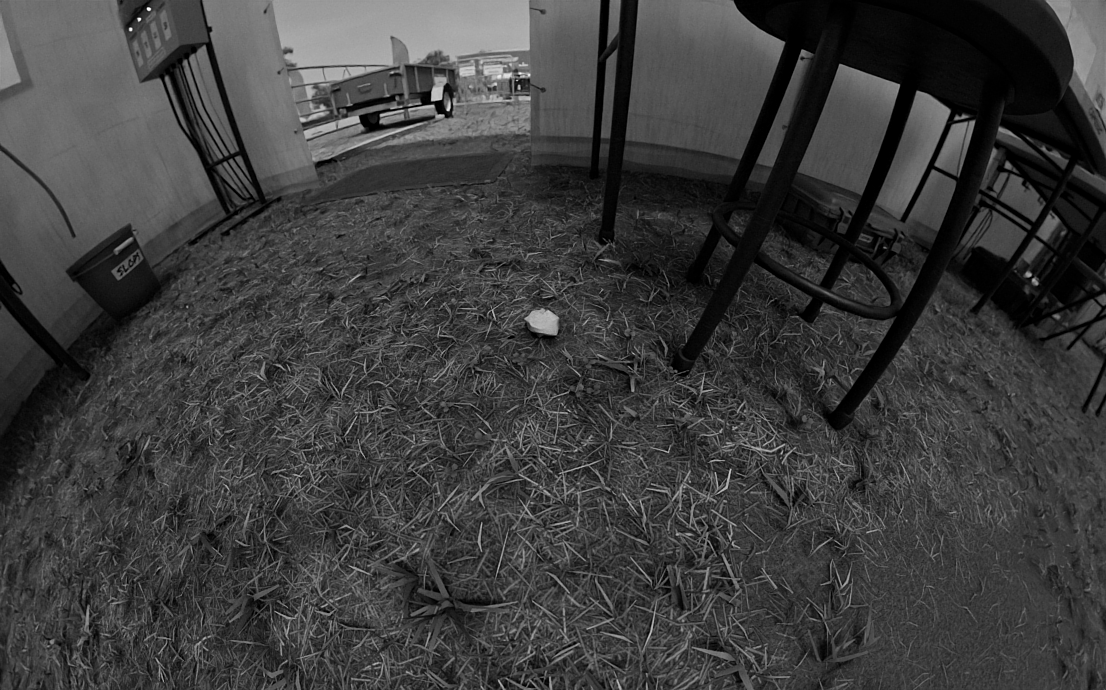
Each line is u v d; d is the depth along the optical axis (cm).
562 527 24.8
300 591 18.6
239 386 34.3
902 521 20.4
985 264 65.0
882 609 15.0
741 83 78.4
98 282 37.2
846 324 45.1
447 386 35.5
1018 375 31.9
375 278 52.9
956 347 41.5
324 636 16.4
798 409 31.4
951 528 17.7
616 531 24.4
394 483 27.0
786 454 28.5
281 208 94.0
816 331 41.2
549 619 19.4
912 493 22.3
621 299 47.5
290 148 102.5
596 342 40.8
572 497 26.7
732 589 19.8
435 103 348.0
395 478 27.4
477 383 34.4
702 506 25.5
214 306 49.9
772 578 19.9
